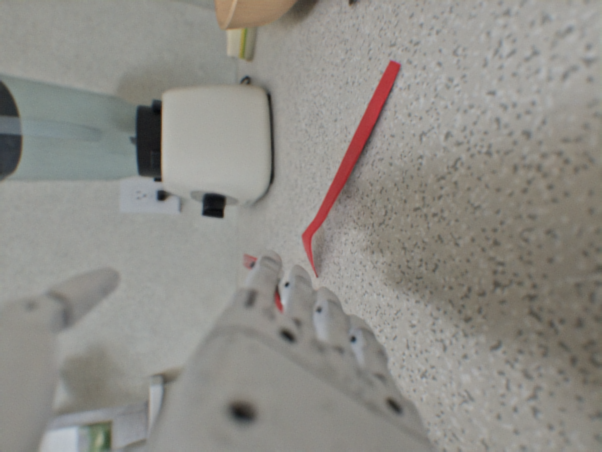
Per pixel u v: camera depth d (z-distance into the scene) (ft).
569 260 0.388
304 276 0.550
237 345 0.243
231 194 1.503
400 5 0.674
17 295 1.838
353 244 0.845
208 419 0.176
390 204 0.704
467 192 0.522
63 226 1.928
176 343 2.170
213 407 0.184
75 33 1.958
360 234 0.814
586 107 0.371
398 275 0.679
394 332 0.690
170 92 1.397
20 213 1.847
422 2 0.615
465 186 0.526
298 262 1.201
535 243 0.424
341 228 0.904
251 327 0.275
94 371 1.983
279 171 1.410
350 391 0.282
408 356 0.649
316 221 0.918
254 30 1.784
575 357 0.381
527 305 0.433
